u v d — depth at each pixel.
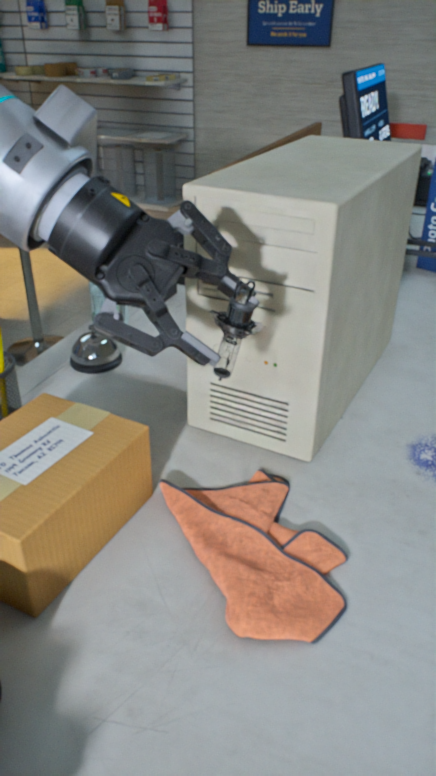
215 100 3.683
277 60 3.445
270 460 0.783
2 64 3.943
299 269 0.667
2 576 0.563
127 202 0.498
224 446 0.808
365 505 0.711
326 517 0.694
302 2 3.254
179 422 0.856
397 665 0.534
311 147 0.884
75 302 3.557
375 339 0.953
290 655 0.542
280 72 3.468
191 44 3.567
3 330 3.231
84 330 1.108
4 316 3.383
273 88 3.523
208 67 3.609
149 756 0.467
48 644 0.550
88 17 3.727
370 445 0.812
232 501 0.697
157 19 3.469
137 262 0.510
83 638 0.556
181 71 3.673
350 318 0.774
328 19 3.244
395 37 3.173
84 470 0.604
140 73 3.764
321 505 0.711
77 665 0.533
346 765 0.462
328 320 0.685
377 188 0.734
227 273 0.529
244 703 0.504
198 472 0.761
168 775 0.455
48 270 4.009
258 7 3.347
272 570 0.608
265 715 0.495
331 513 0.699
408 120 3.330
